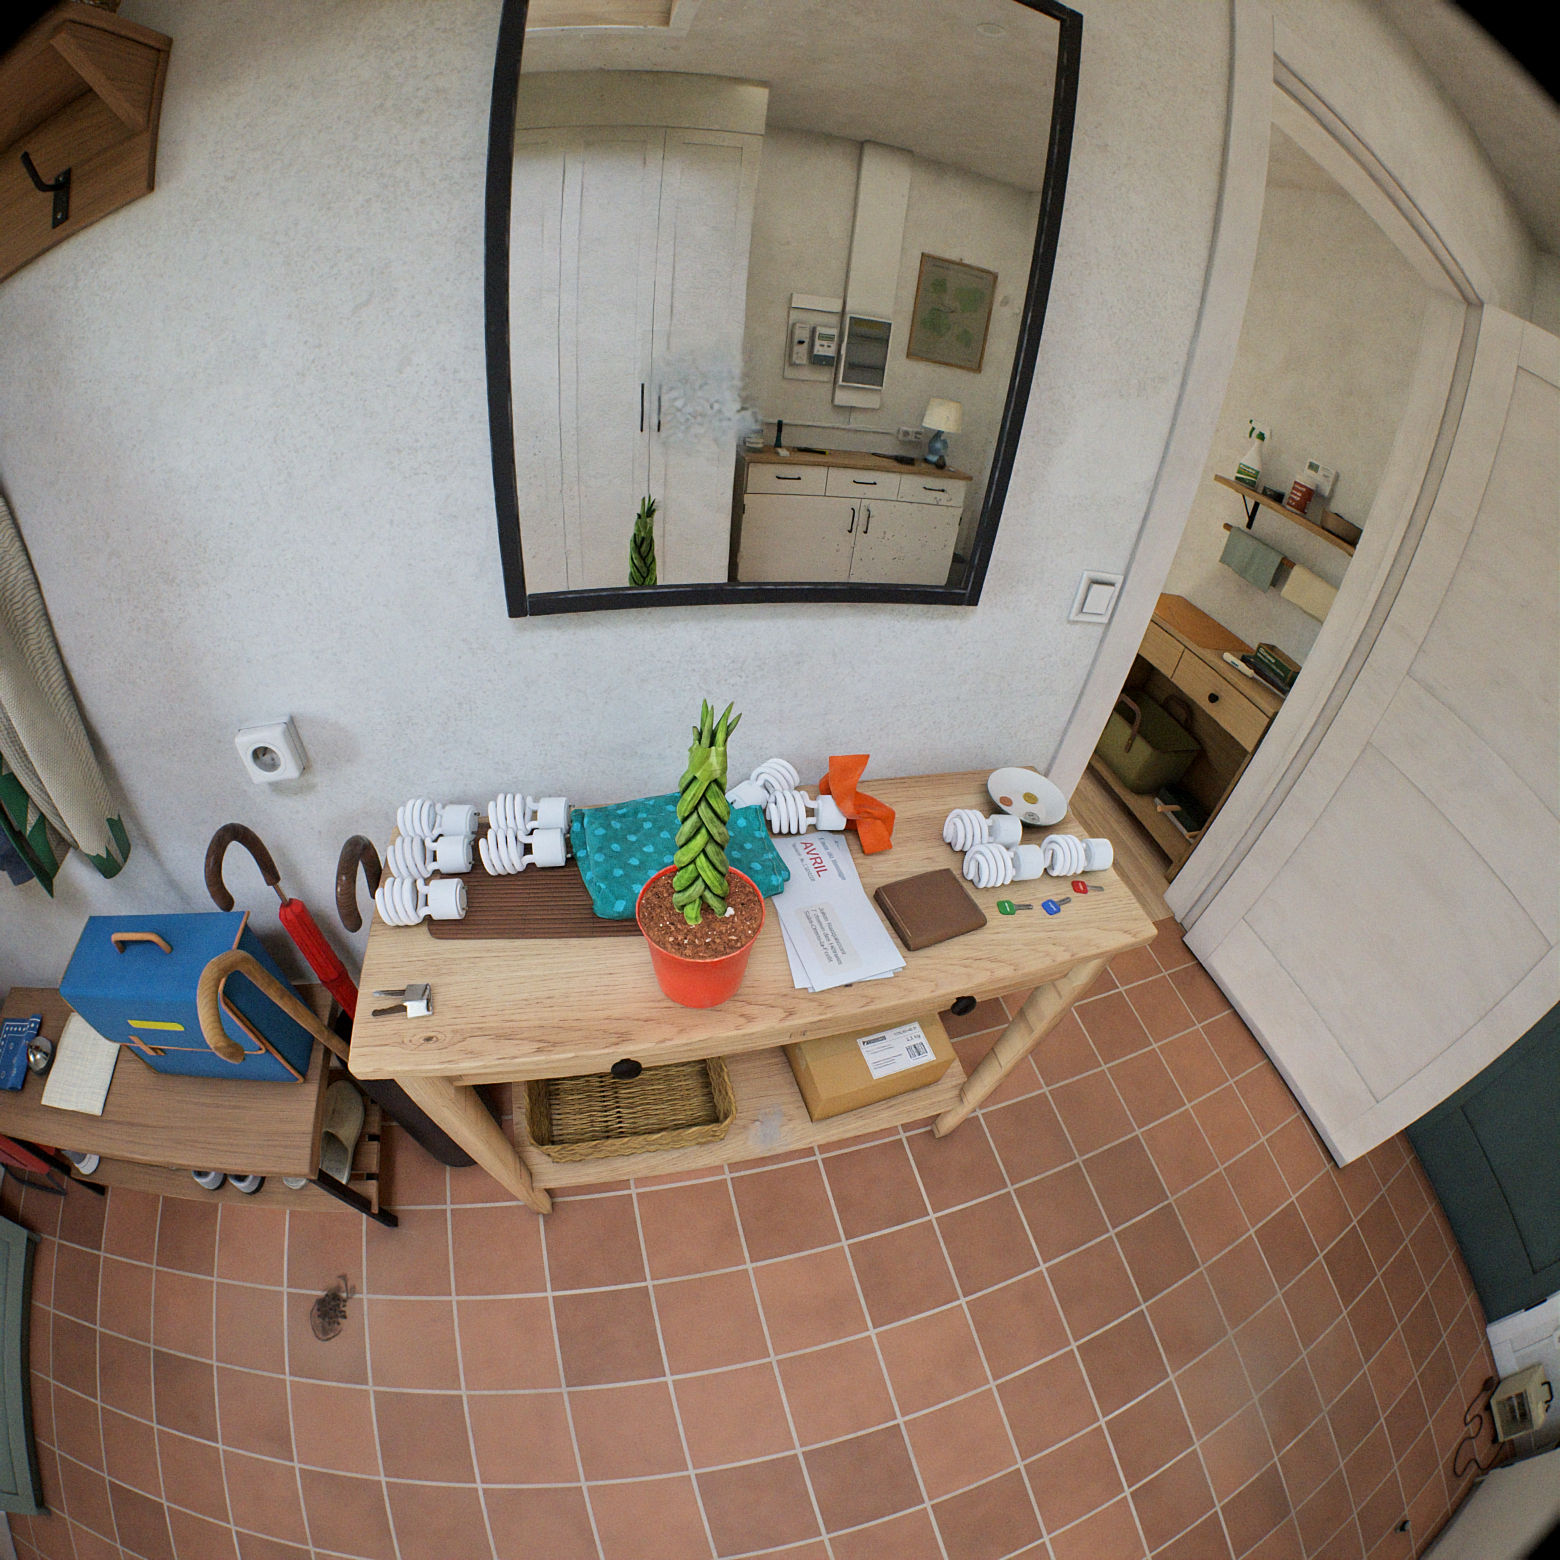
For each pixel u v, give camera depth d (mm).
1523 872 670
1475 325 445
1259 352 1372
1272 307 1233
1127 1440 718
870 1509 674
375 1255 946
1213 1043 1460
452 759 744
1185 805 2067
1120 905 766
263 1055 727
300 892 820
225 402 386
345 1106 1015
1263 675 1558
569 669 705
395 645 623
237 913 707
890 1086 1094
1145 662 2243
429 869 690
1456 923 853
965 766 972
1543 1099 667
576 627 672
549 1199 1093
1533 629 581
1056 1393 829
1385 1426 496
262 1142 709
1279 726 1369
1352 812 1137
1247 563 1663
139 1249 755
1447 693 834
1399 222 368
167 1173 827
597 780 824
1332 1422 582
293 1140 726
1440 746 869
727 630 720
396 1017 568
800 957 672
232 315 331
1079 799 2238
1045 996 882
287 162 247
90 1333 535
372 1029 553
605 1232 1077
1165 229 432
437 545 565
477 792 788
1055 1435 758
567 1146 906
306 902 836
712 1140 1047
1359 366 1025
